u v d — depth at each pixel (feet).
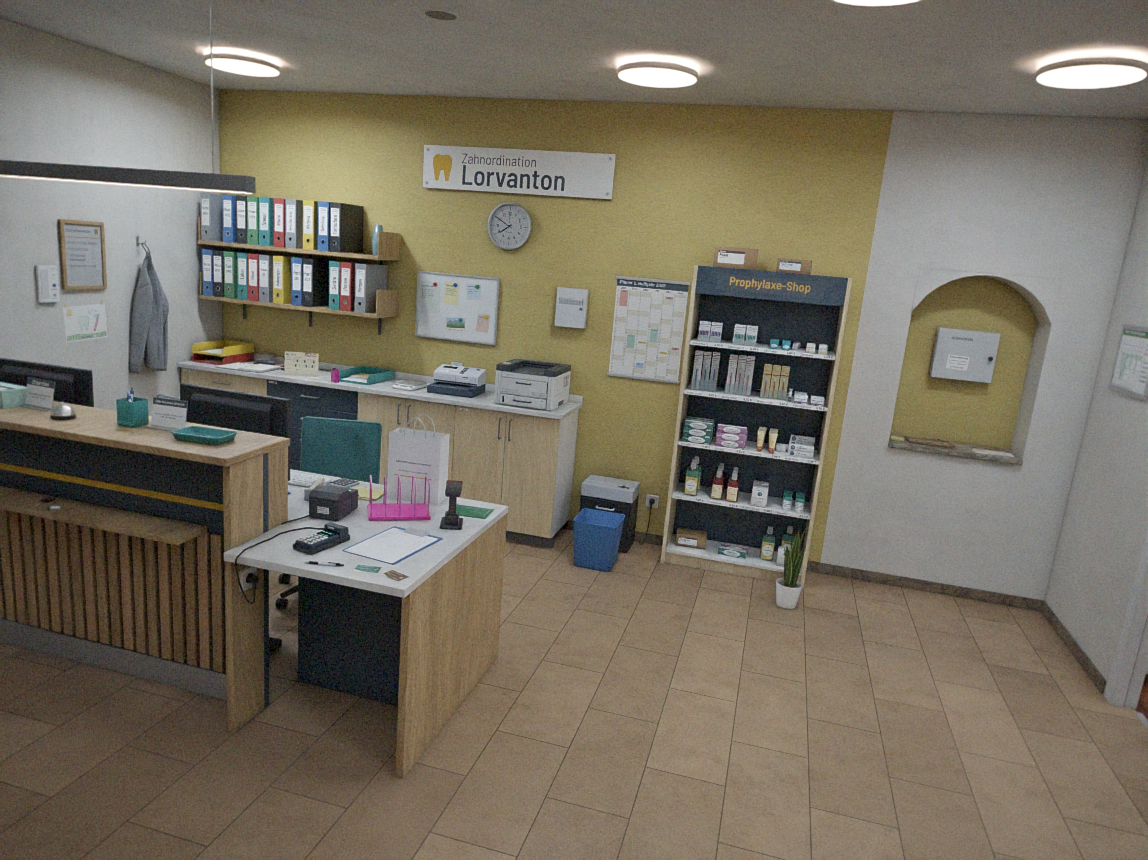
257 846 7.909
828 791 9.497
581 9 10.137
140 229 16.543
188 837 7.950
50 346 14.888
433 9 10.624
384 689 10.510
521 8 10.304
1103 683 12.392
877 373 15.466
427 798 8.799
